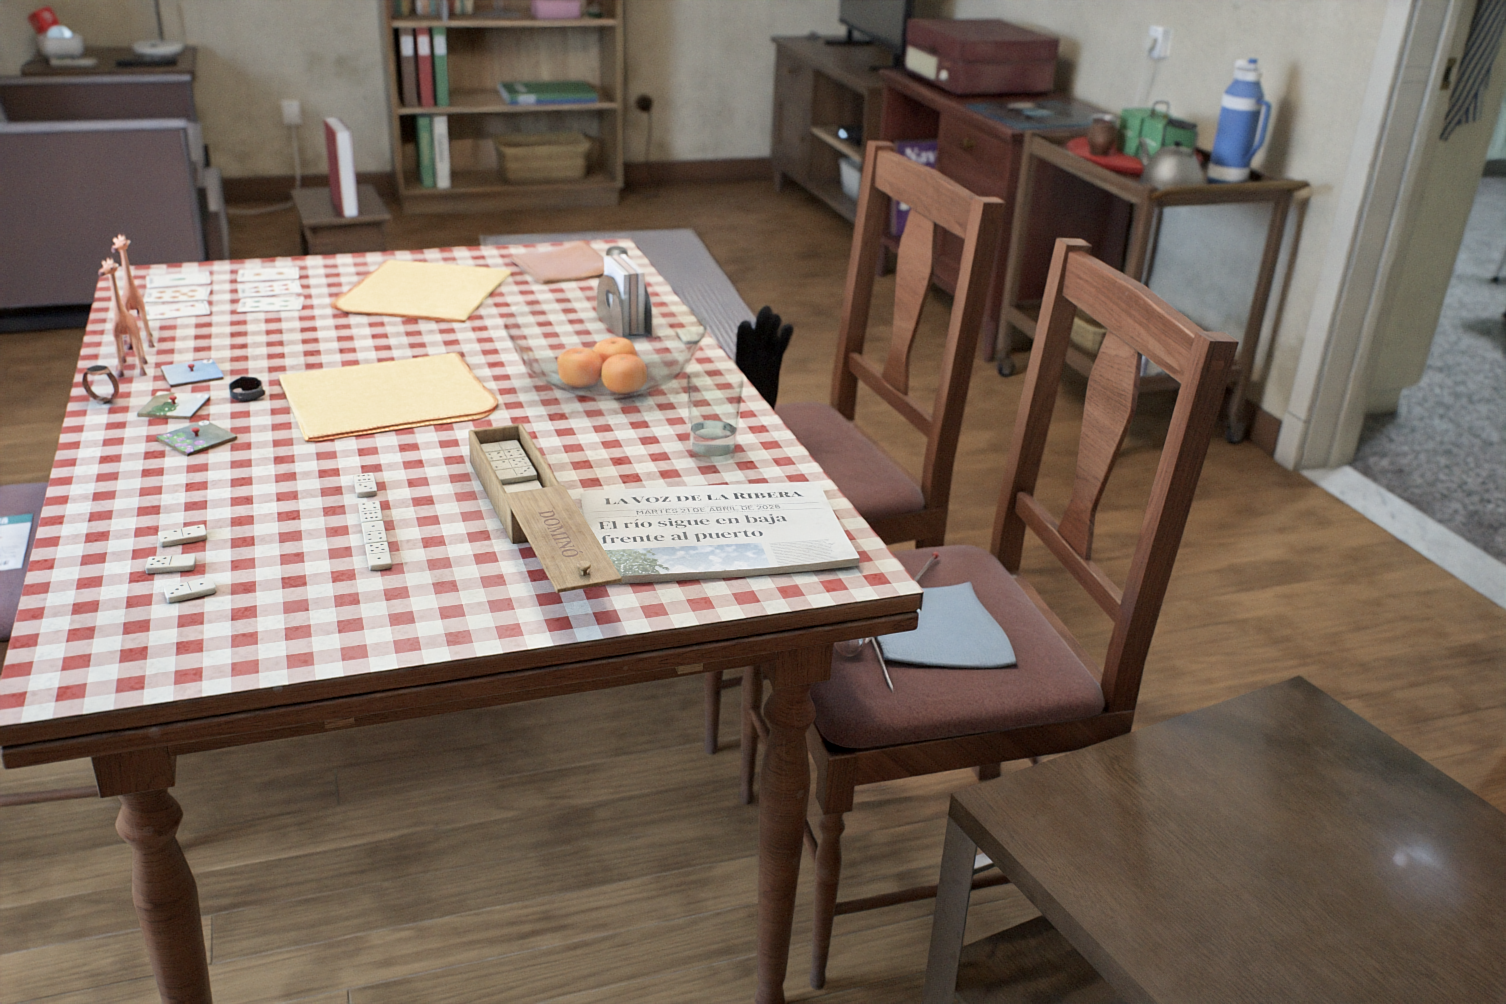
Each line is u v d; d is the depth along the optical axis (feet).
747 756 7.408
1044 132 12.504
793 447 5.839
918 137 15.287
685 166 18.999
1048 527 6.648
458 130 17.764
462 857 7.114
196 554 4.848
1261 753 5.803
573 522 4.819
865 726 5.767
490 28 17.317
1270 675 8.922
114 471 5.380
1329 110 10.876
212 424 5.750
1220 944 4.821
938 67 13.933
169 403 5.918
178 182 12.777
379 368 6.358
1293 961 4.765
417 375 6.305
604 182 17.753
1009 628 6.442
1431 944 4.865
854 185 16.911
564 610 4.627
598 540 4.989
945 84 13.831
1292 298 11.521
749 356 7.647
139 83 14.249
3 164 12.252
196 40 16.401
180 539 4.895
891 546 10.225
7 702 4.052
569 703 8.330
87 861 6.973
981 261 7.133
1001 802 5.449
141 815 4.702
